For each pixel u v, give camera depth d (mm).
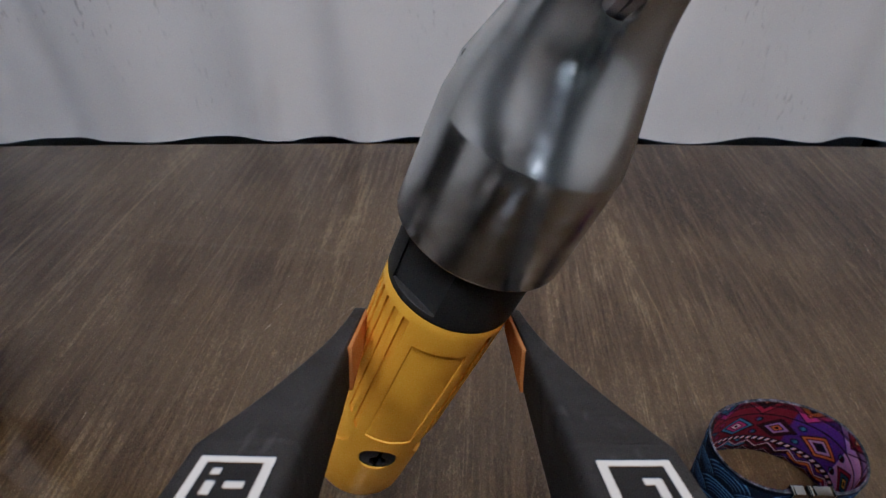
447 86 115
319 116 570
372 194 485
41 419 302
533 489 262
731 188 476
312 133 581
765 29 481
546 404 113
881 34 481
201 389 317
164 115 570
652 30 100
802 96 518
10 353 343
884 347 325
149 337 352
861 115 535
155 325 361
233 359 335
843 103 518
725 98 517
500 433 288
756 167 504
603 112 106
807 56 496
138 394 315
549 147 105
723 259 398
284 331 353
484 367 324
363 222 450
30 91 573
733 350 328
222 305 375
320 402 109
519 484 265
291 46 523
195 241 436
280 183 506
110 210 478
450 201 116
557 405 108
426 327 144
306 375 119
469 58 110
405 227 131
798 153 524
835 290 367
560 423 102
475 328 144
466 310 138
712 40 482
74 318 368
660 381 312
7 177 536
